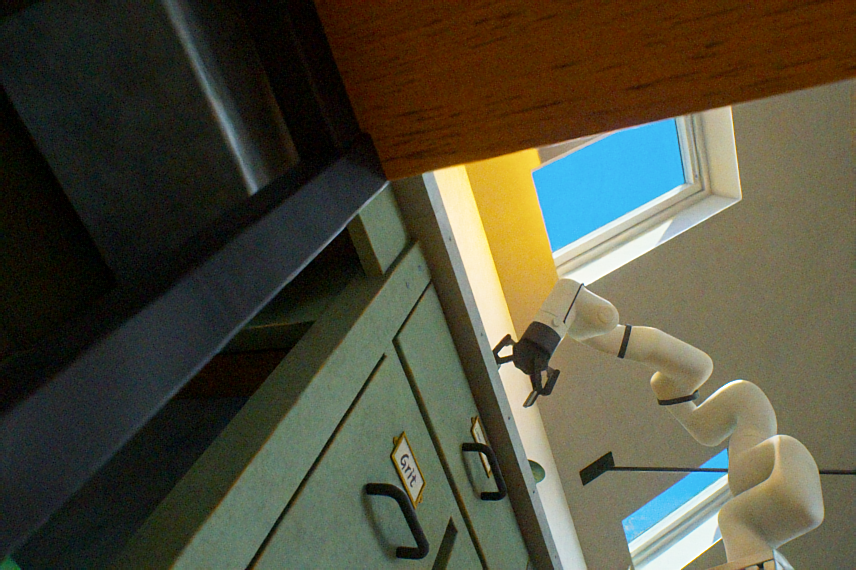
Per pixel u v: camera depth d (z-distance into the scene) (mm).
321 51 212
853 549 4736
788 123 3293
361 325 594
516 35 198
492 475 847
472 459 792
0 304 811
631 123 199
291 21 199
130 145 636
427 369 709
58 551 525
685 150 3368
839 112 3433
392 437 619
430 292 743
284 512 468
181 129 604
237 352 766
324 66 213
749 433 1236
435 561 701
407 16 206
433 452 709
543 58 198
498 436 849
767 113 3213
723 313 3464
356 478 553
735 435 1255
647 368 3329
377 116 228
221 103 591
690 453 3656
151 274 150
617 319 1303
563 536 3195
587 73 196
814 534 4450
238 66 620
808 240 3602
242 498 427
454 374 776
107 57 592
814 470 1083
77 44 596
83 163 671
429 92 217
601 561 3576
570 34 192
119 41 578
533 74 202
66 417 114
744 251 3406
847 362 4074
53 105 645
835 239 3700
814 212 3561
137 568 376
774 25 173
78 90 624
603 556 3572
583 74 197
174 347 138
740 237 3365
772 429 1249
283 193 184
